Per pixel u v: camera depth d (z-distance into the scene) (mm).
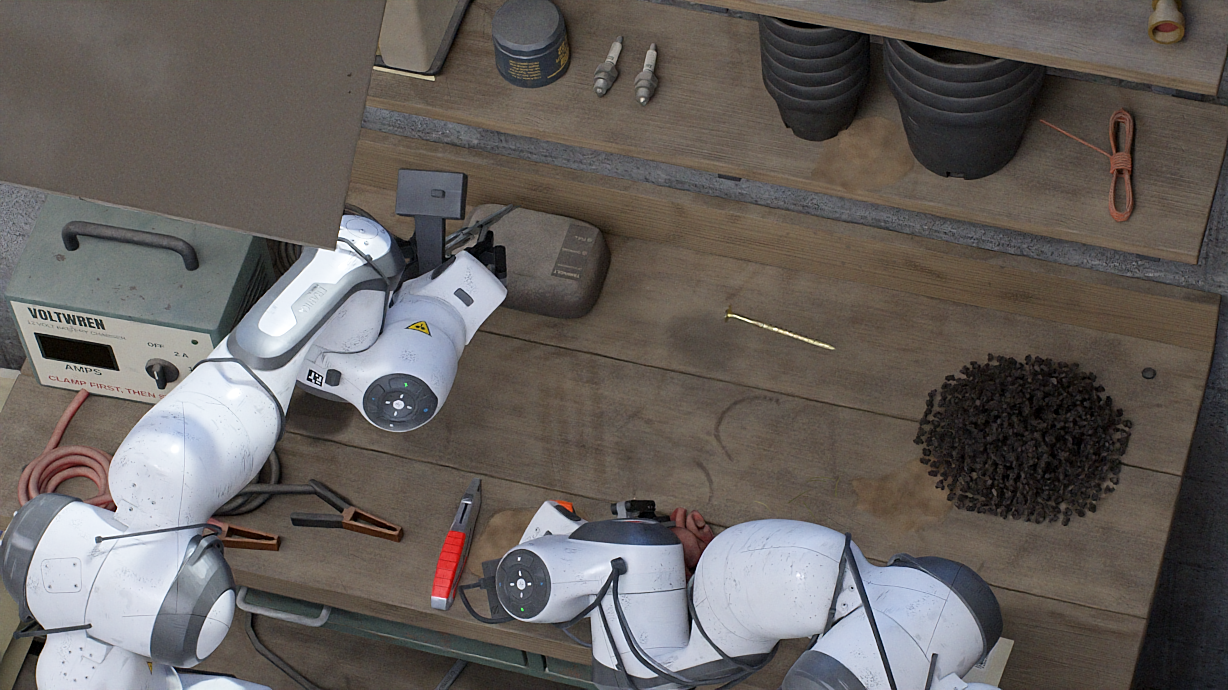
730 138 3356
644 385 3701
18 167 693
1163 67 3022
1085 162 3304
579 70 3421
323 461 3679
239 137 682
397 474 3662
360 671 4303
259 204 681
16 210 4260
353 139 677
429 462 3671
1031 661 3469
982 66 3116
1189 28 3045
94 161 689
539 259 3733
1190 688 4392
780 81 3256
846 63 3225
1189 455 3628
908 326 3716
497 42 3379
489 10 3476
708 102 3384
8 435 3733
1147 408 3631
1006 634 3489
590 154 3770
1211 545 4077
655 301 3763
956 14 3076
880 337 3711
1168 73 3018
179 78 686
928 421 3631
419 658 4307
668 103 3388
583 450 3660
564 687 4266
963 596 2920
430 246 3298
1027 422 3633
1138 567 3522
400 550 3607
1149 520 3553
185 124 685
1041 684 3453
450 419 3697
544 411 3693
